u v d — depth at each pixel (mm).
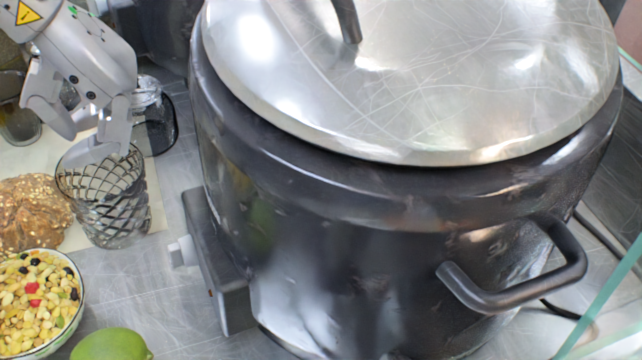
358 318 475
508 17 413
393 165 397
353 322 481
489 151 366
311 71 383
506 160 387
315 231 409
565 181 399
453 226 385
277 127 401
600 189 708
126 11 787
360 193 374
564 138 402
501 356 609
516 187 379
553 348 616
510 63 385
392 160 364
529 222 408
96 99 519
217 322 624
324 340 515
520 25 408
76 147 557
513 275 464
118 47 544
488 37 398
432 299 450
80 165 558
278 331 545
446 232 388
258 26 412
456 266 411
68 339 579
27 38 489
